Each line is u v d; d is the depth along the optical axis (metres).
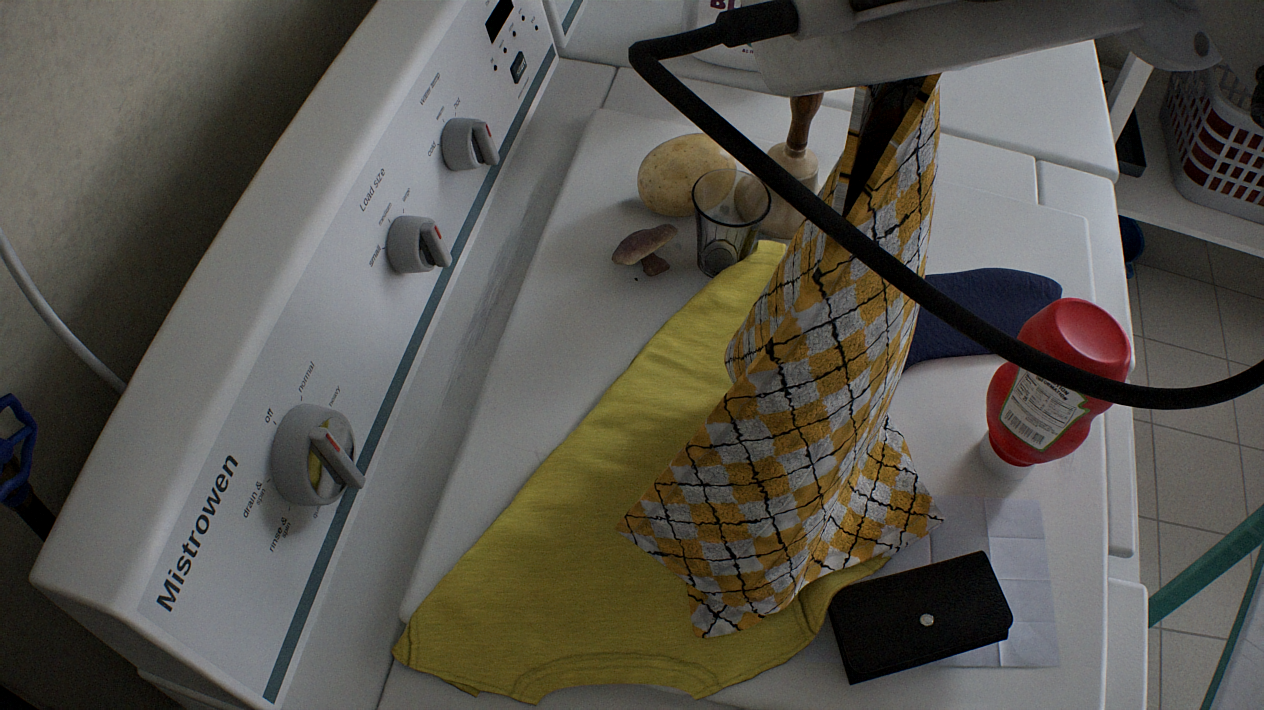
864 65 0.195
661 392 0.684
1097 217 0.845
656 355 0.697
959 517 0.641
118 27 0.604
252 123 0.834
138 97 0.652
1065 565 0.621
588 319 0.726
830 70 0.206
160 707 0.858
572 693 0.587
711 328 0.720
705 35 0.172
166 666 0.517
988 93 0.940
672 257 0.764
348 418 0.633
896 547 0.611
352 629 0.604
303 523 0.589
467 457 0.656
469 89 0.759
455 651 0.583
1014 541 0.631
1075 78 0.970
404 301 0.693
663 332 0.708
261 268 0.561
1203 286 2.033
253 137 0.842
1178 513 1.691
